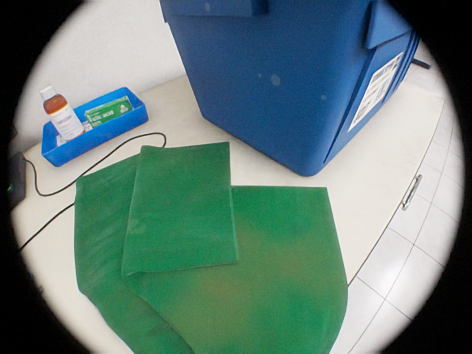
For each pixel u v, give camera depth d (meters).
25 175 0.381
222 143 0.382
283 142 0.288
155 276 0.219
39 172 0.381
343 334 0.809
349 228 0.245
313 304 0.191
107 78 0.524
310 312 0.186
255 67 0.238
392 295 0.885
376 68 0.216
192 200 0.293
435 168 1.405
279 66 0.211
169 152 0.377
